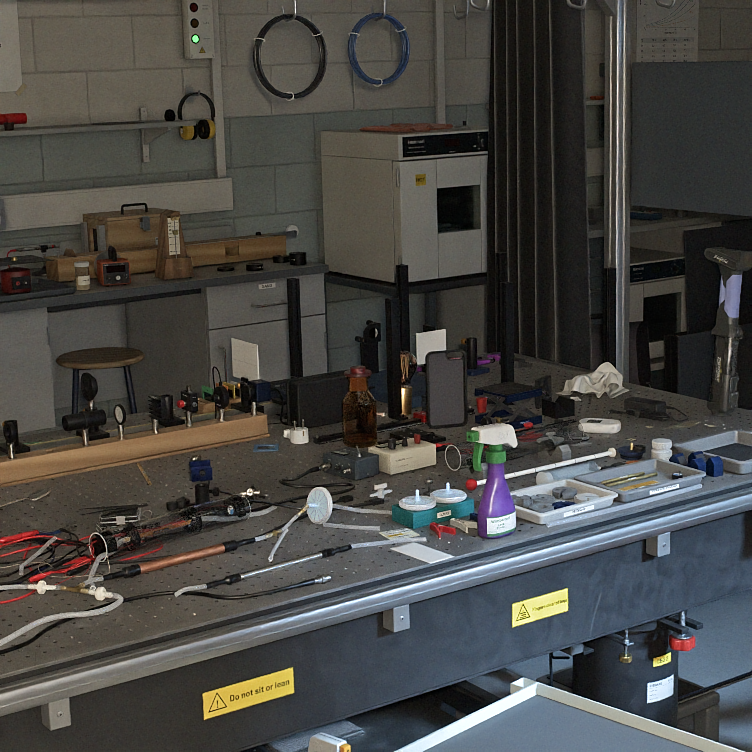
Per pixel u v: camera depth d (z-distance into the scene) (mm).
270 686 2226
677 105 3444
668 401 3373
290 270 5599
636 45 7394
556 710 2614
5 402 5086
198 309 5520
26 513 2682
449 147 6075
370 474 2831
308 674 2262
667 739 2494
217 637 2121
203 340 5523
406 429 3111
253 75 6234
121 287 5268
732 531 2750
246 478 2859
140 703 2106
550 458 2918
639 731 2525
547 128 4040
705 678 4112
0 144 5678
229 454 3033
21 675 1997
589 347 4143
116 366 5426
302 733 3214
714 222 6894
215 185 6159
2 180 5704
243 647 2148
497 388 3201
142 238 5719
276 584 2285
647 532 2577
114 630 2120
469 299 6737
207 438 3088
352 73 6503
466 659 2435
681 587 2697
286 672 2238
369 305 6743
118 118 5928
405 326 3758
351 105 6525
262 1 6204
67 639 2093
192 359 5616
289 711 2253
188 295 5569
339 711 2306
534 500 2629
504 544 2440
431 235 6090
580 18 3973
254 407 3156
